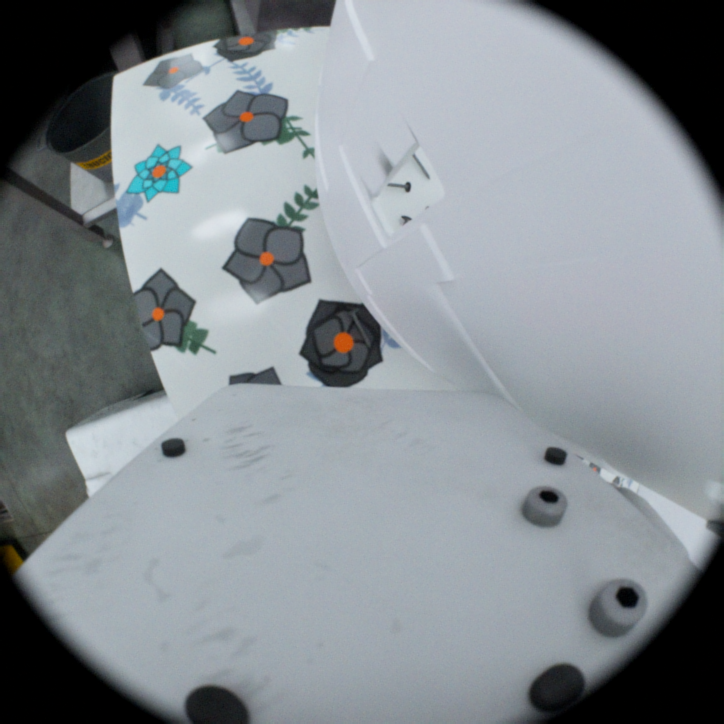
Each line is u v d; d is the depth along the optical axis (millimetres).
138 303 186
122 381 824
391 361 250
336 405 70
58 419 744
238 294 209
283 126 198
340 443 52
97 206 551
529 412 88
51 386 725
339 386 239
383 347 246
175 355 200
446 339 95
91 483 482
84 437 490
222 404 66
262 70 180
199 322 203
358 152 73
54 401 733
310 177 212
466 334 82
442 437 55
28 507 684
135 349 829
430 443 53
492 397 78
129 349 822
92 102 347
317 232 220
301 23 609
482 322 70
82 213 537
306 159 208
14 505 649
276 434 54
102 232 671
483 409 69
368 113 57
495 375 87
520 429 58
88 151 360
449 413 67
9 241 564
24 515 672
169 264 190
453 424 61
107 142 381
